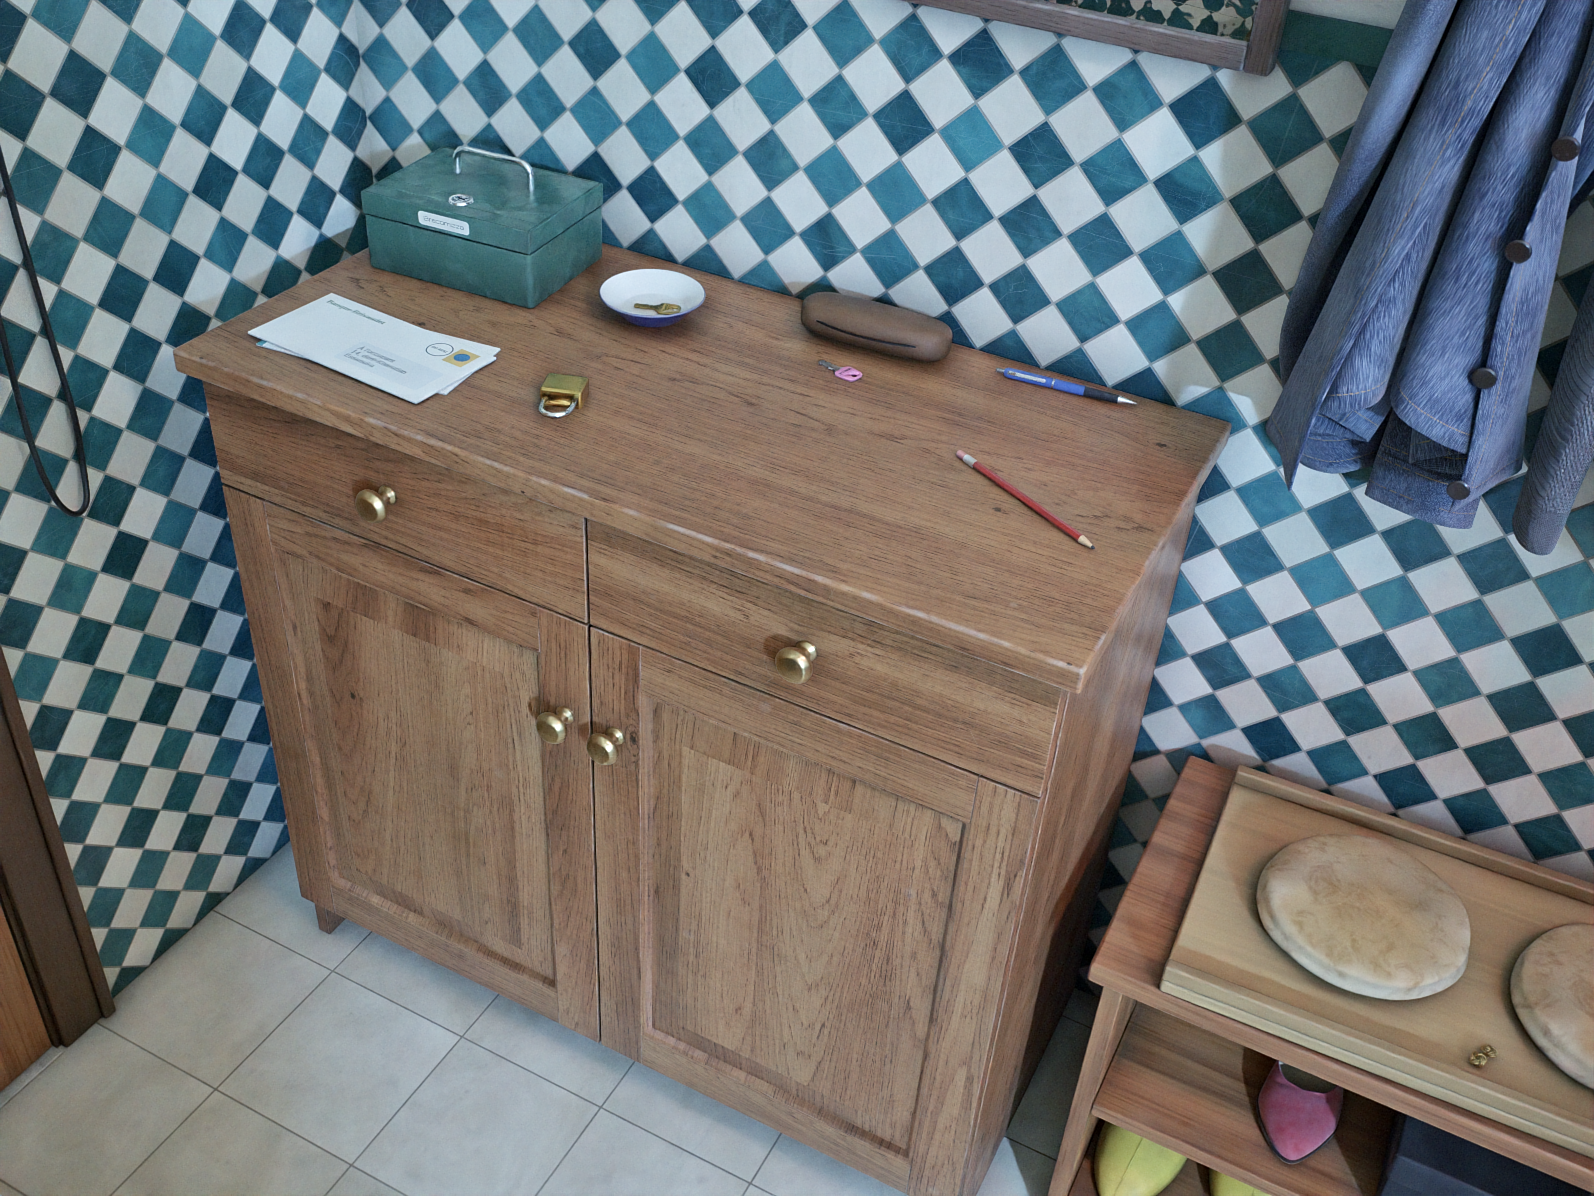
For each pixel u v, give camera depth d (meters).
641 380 1.488
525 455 1.368
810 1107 1.671
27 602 1.585
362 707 1.668
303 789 1.808
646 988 1.695
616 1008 1.738
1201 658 1.653
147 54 1.502
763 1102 1.698
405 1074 1.839
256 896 2.043
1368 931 1.441
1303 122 1.325
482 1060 1.861
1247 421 1.490
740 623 1.337
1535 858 1.590
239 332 1.516
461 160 1.679
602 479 1.345
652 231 1.700
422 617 1.548
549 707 1.517
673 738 1.461
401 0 1.697
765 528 1.300
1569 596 1.431
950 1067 1.516
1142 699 1.672
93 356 1.560
